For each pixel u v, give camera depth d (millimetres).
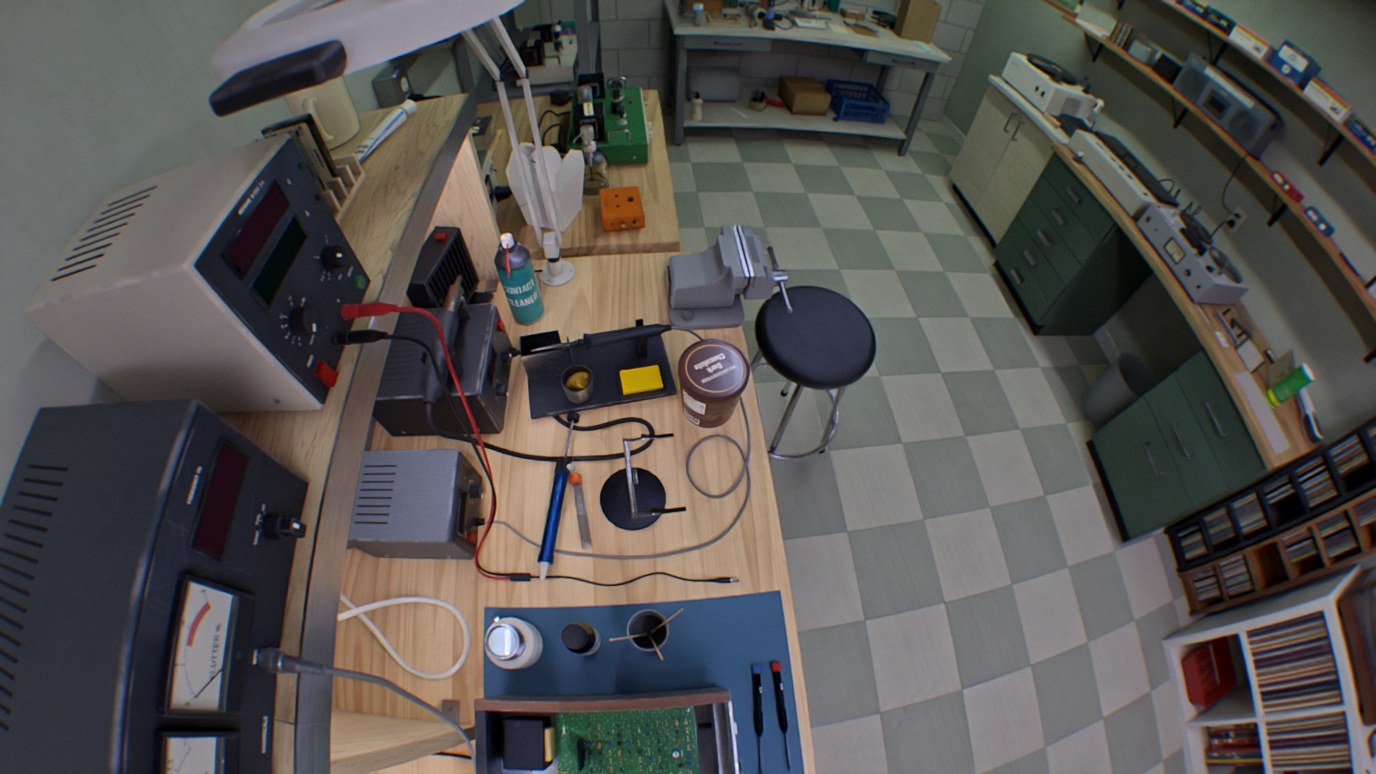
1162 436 1255
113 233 196
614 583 604
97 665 105
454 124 519
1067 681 1215
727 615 583
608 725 483
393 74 766
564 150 1126
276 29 138
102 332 198
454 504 550
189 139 359
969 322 2054
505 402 720
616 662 549
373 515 532
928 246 2327
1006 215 2134
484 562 610
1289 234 906
